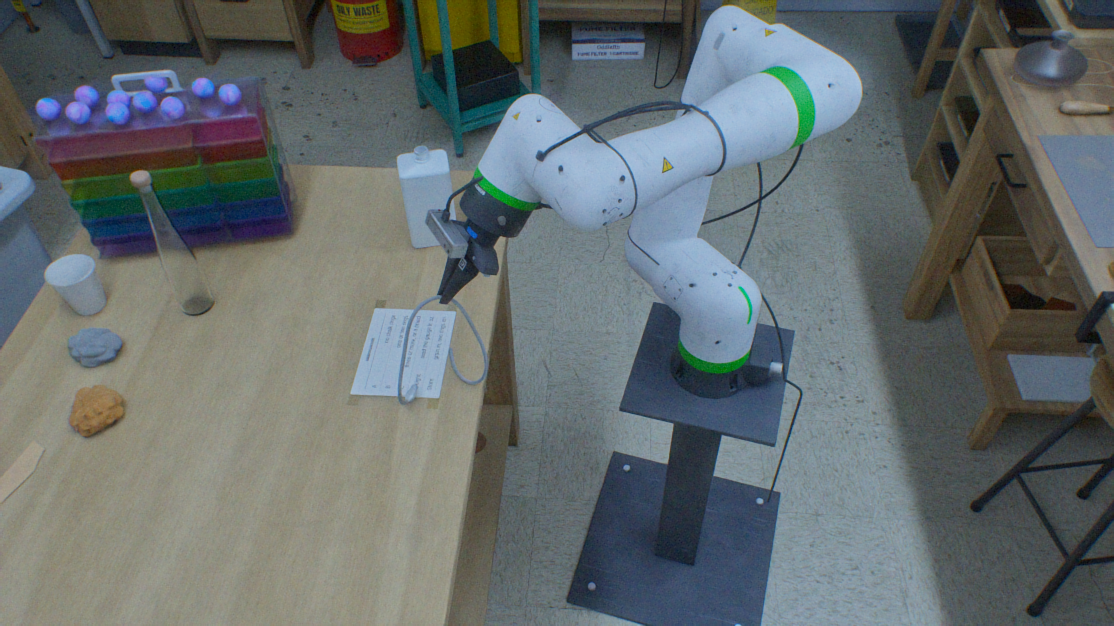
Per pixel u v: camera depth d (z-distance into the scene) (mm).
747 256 3007
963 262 2681
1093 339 1673
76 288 1572
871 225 3099
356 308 1634
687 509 2051
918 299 2732
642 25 3898
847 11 4081
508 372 2252
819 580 2215
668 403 1689
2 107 3104
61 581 1282
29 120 3243
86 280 1576
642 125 3527
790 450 2475
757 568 2225
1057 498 2363
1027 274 2621
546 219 3156
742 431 1642
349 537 1317
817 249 3023
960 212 2474
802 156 3370
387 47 3855
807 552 2266
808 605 2172
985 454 2457
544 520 2340
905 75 3720
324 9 4188
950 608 2164
